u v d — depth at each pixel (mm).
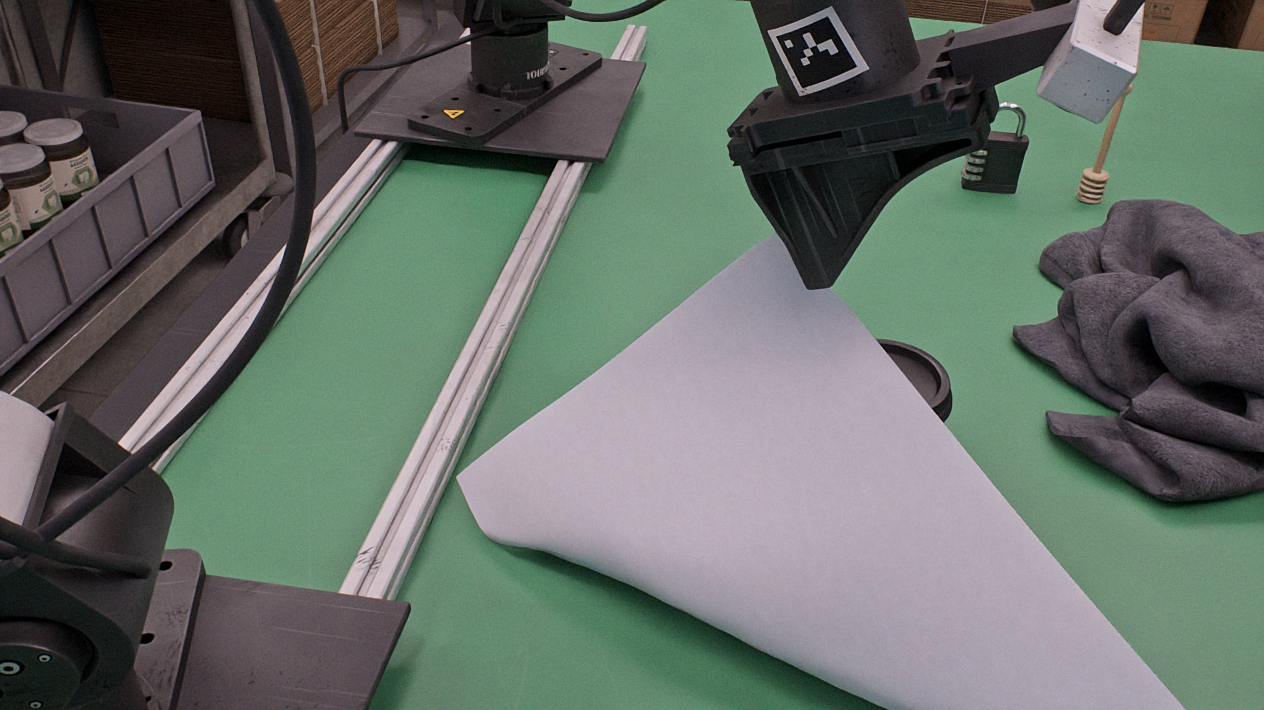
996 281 802
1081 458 648
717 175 912
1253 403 638
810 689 507
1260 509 621
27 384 1523
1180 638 542
